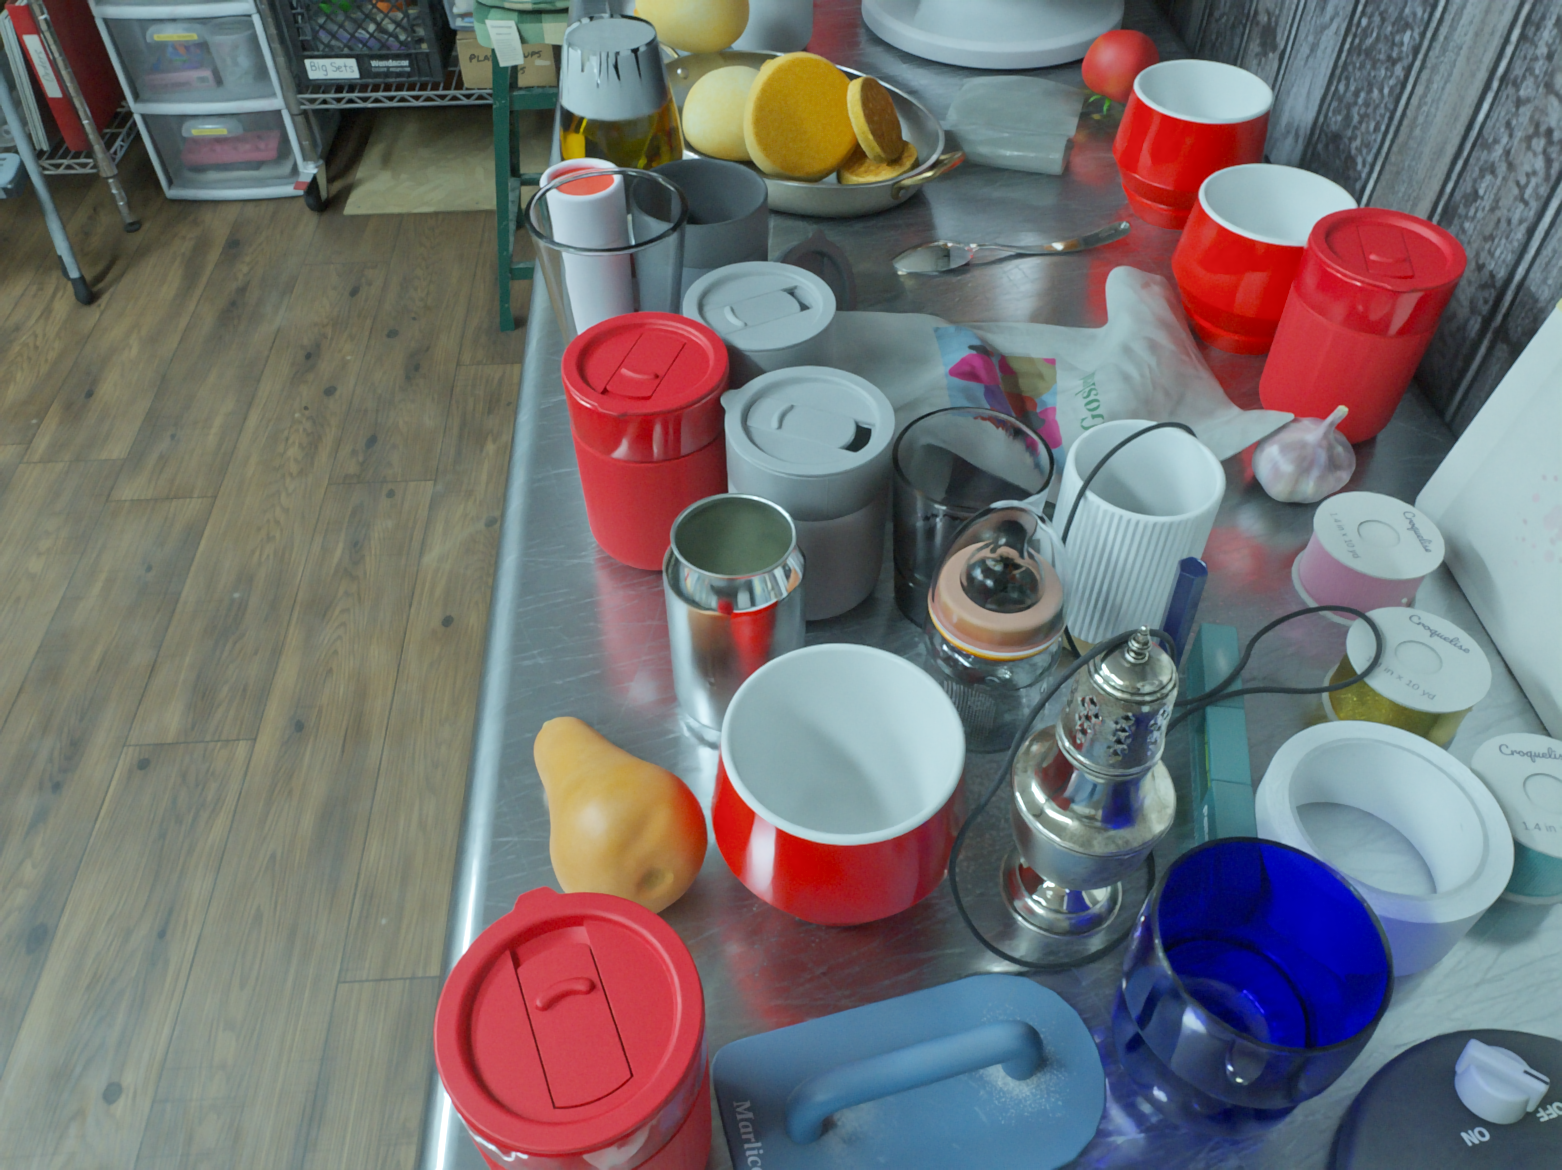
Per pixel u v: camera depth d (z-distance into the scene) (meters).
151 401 2.210
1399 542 0.645
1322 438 0.696
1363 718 0.597
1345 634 0.654
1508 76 0.725
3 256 2.540
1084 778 0.462
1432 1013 0.510
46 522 1.994
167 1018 1.423
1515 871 0.537
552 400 0.791
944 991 0.512
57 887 1.540
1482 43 0.749
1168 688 0.430
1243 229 0.754
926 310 0.861
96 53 2.547
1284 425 0.714
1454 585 0.679
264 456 2.107
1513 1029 0.506
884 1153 0.467
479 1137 0.367
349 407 2.199
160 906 1.522
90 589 1.892
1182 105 0.937
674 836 0.505
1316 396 0.728
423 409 2.195
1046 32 1.113
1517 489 0.640
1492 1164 0.447
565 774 0.538
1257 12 1.047
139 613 1.857
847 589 0.638
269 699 1.745
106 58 2.589
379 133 2.897
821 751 0.559
